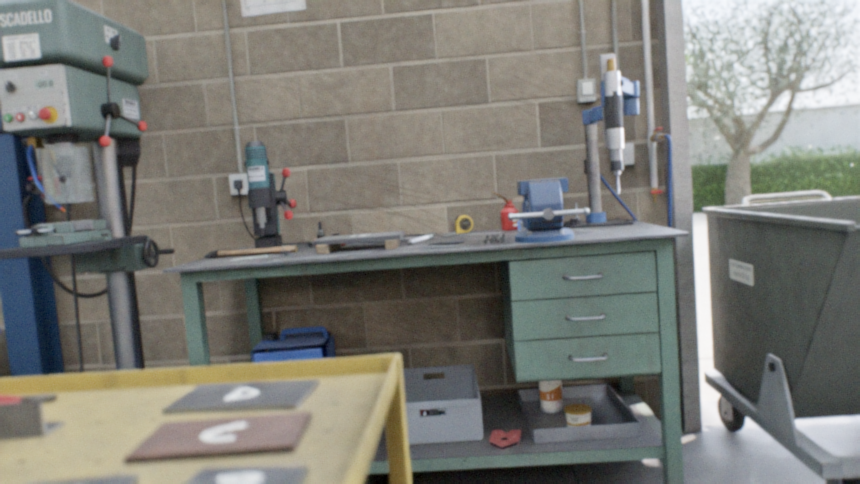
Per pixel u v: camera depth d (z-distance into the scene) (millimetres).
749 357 2331
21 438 914
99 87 2405
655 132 2623
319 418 905
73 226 2288
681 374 2755
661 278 2116
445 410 2348
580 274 2133
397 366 1075
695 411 2747
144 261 2669
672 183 2694
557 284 2139
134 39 2632
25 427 913
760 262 2189
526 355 2162
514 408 2656
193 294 2203
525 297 2146
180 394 1071
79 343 2698
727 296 2494
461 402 2340
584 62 2741
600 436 2281
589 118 2586
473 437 2353
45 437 911
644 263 2119
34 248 2195
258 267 2184
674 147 2667
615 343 2144
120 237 2484
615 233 2211
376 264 2162
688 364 2733
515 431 2369
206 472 727
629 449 2196
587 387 2714
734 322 2444
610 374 2151
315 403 972
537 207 2050
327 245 2278
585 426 2276
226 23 2809
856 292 1791
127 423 945
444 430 2353
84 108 2299
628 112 2314
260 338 2831
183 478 740
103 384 1132
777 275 2074
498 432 2372
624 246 2114
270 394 1006
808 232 1865
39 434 913
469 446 2307
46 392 1139
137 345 2689
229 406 962
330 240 2294
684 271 2704
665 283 2116
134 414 984
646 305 2129
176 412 970
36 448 870
